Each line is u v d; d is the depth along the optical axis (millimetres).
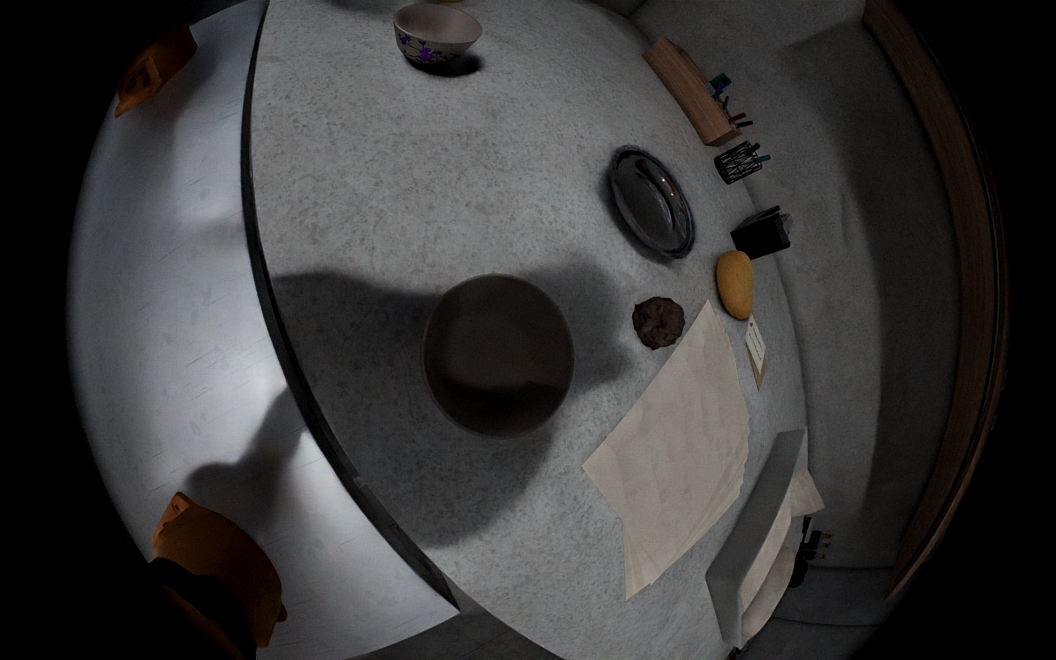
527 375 213
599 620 205
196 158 157
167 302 134
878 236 392
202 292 165
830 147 421
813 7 219
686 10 499
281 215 155
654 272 338
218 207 181
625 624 218
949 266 192
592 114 353
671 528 275
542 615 181
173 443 108
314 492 194
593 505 235
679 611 267
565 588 200
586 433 247
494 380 208
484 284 182
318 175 173
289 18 149
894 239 349
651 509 264
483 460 199
